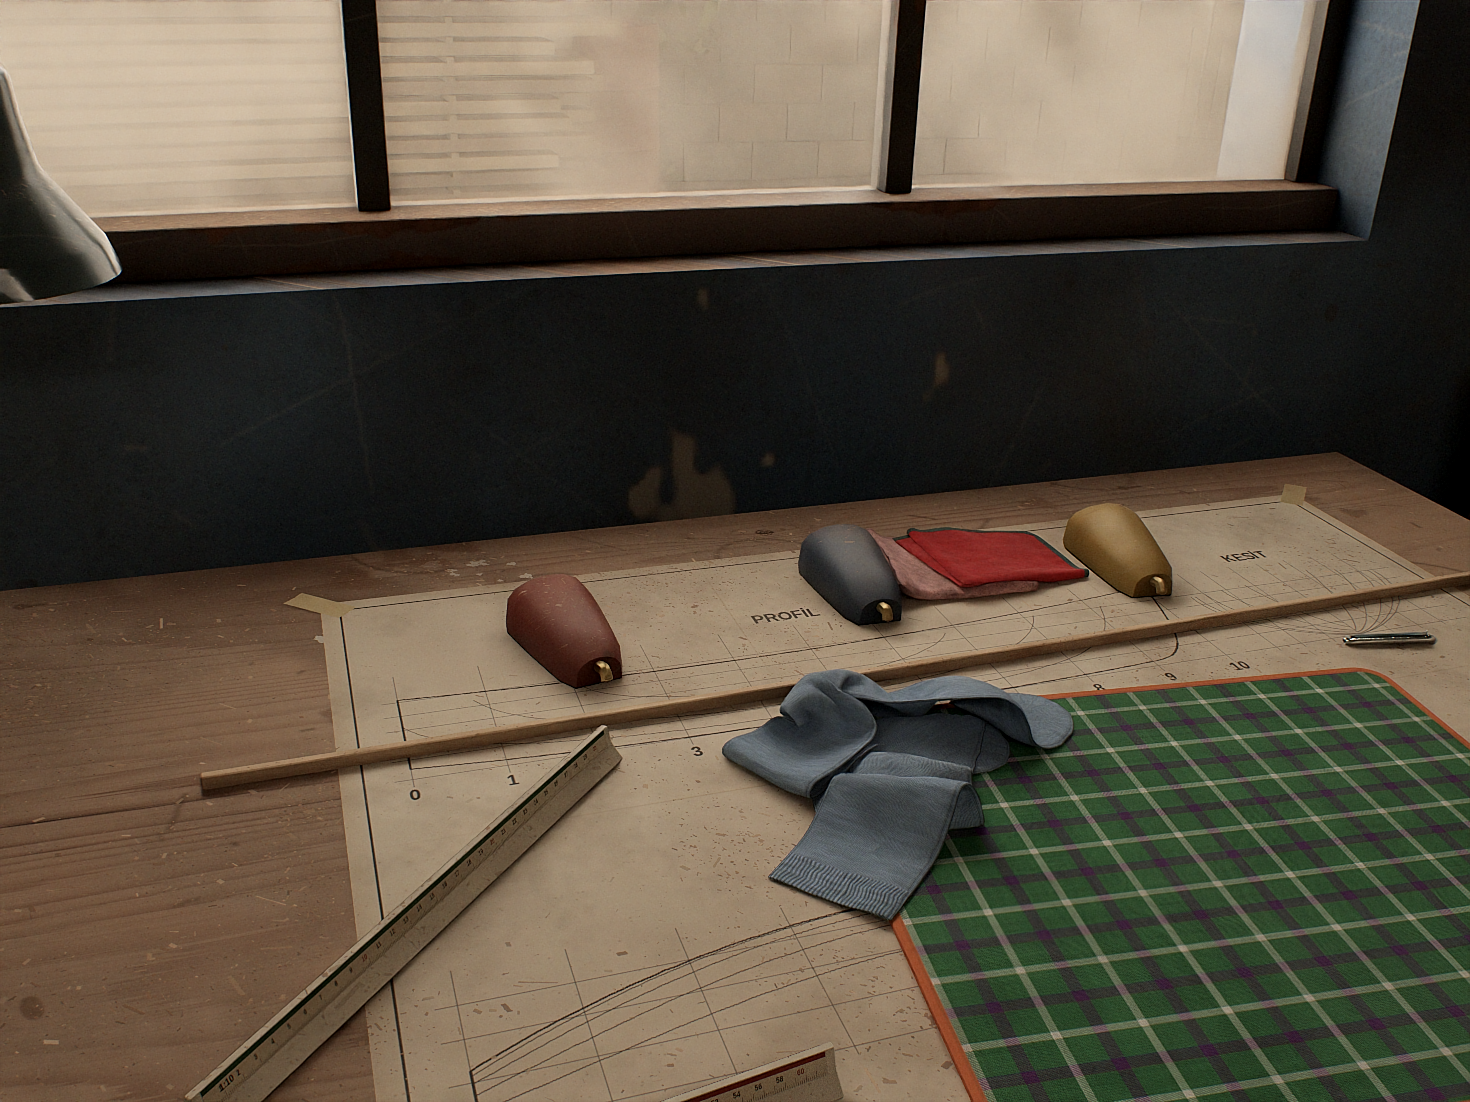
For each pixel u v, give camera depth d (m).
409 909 0.651
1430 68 1.259
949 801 0.729
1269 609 0.993
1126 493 1.208
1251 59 1.448
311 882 0.697
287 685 0.872
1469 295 1.389
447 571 1.028
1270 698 0.885
